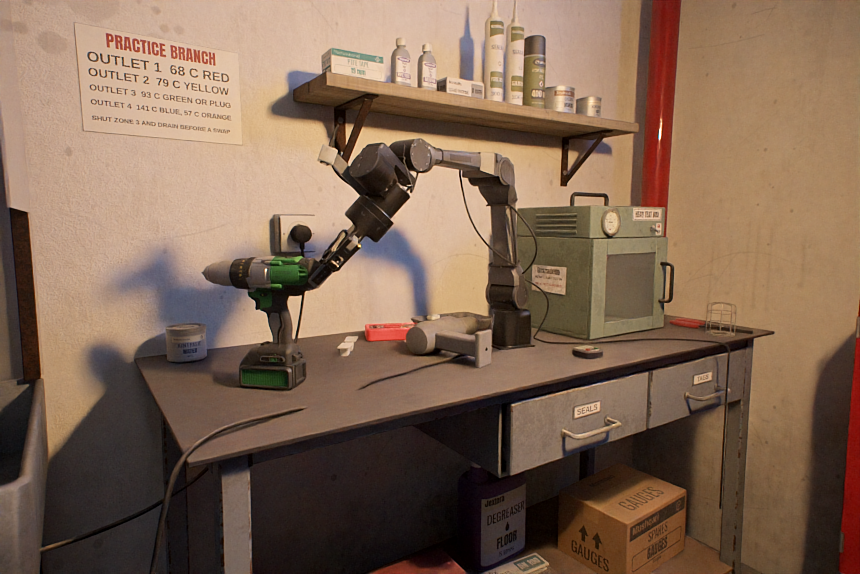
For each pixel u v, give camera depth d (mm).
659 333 1414
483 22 1575
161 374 1019
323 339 1323
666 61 1805
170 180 1157
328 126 1341
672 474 2052
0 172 1004
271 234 1287
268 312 929
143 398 1169
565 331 1380
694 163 1907
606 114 1910
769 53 1696
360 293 1435
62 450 1098
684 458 2007
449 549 1575
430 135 1510
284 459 1361
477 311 1667
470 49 1558
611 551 1434
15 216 982
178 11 1137
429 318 1181
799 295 1664
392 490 1553
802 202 1643
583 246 1314
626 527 1393
